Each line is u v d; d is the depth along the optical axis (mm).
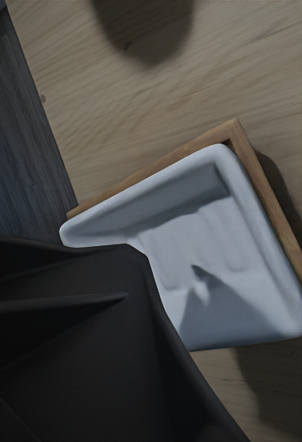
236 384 191
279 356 170
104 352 54
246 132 143
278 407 181
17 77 1480
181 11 140
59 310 50
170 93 154
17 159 1658
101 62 167
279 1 122
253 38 130
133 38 154
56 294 64
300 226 144
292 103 130
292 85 128
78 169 198
